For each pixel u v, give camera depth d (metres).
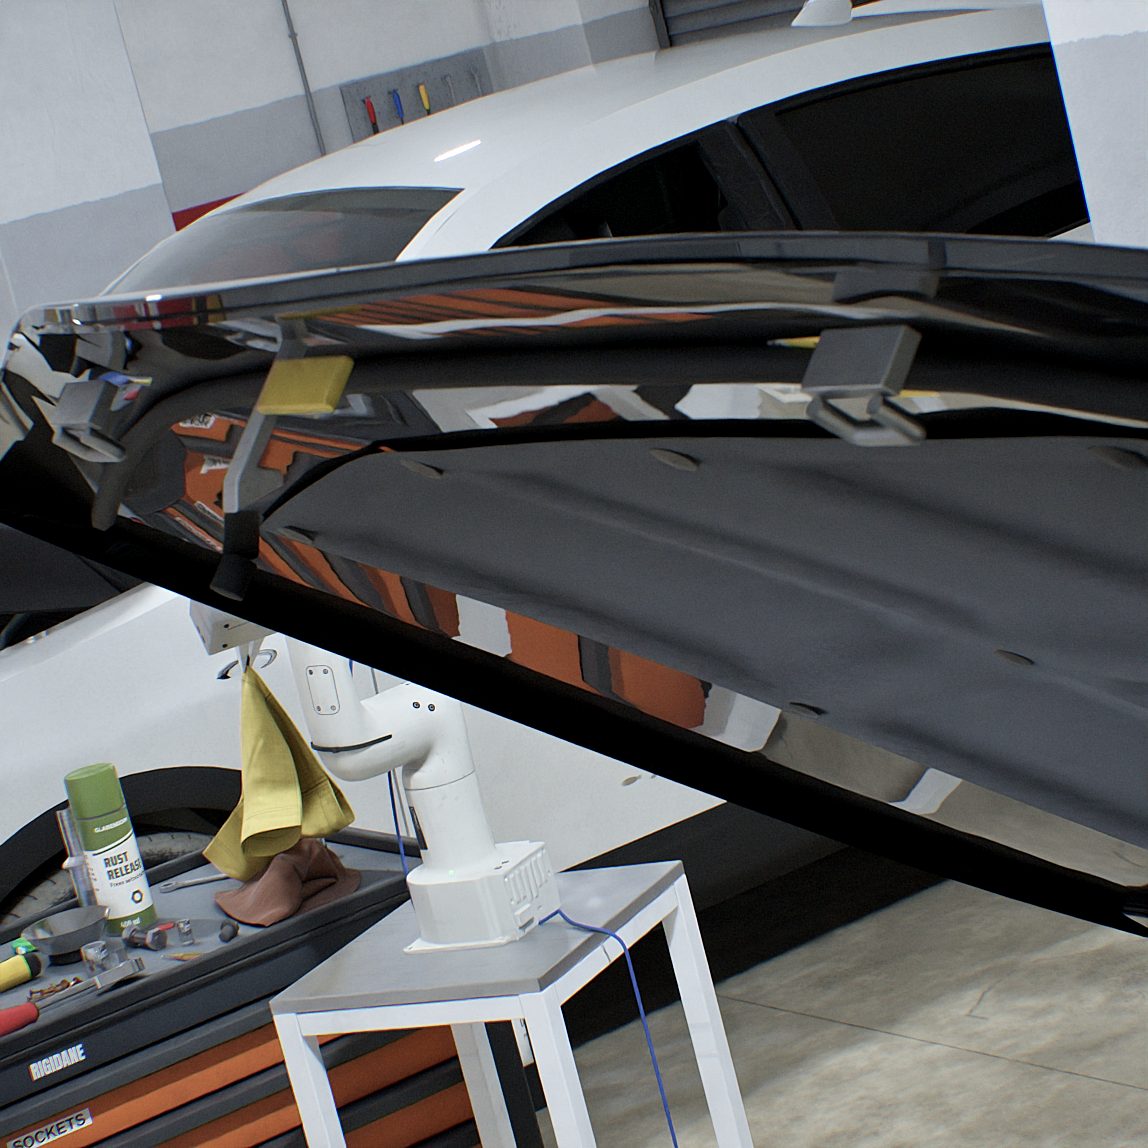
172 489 1.839
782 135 6.425
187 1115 3.815
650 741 2.323
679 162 14.455
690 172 8.128
